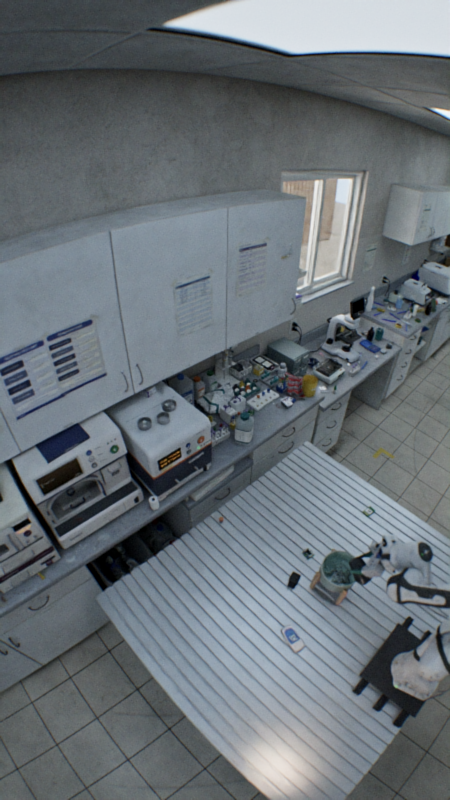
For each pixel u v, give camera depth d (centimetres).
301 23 63.6
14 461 136.1
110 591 148.7
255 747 102.0
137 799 125.6
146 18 57.6
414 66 82.6
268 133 180.0
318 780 91.4
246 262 176.4
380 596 149.7
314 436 275.7
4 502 124.7
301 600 150.7
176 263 148.3
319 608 146.5
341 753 98.9
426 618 139.7
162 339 163.8
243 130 168.6
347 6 49.2
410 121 266.8
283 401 233.3
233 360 258.0
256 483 200.0
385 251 348.0
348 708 112.5
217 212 148.8
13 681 155.9
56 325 123.9
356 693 115.5
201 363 239.5
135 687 176.0
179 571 158.9
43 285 113.0
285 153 196.2
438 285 393.5
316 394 244.8
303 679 122.6
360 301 275.9
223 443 208.5
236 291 181.4
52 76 97.9
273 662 128.3
